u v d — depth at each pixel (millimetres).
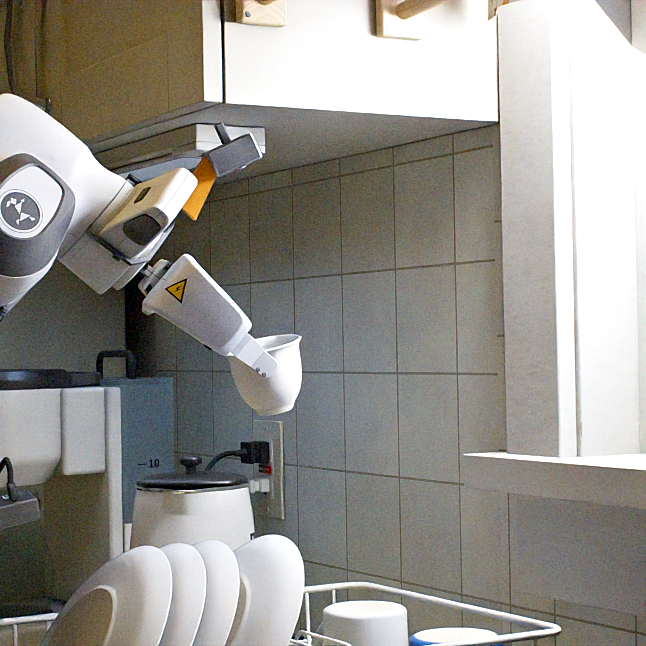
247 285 1937
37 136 1287
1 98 1290
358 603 1450
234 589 1270
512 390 1459
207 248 2032
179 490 1598
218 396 2008
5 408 1795
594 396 1415
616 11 1437
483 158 1515
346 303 1736
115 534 1862
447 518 1572
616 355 1428
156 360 2171
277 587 1304
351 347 1727
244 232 1943
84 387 1880
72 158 1296
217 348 1268
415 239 1617
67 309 2147
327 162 1769
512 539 1481
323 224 1777
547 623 1296
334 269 1757
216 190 2008
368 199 1695
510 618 1336
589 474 1320
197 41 1335
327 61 1385
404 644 1415
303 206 1816
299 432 1829
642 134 1432
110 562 1334
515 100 1452
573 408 1409
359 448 1715
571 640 1408
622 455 1417
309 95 1375
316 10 1381
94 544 1894
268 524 1896
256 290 1917
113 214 1300
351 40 1398
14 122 1283
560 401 1402
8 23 1615
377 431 1683
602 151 1425
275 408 1366
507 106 1462
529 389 1437
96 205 1297
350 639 1397
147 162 1567
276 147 1636
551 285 1409
